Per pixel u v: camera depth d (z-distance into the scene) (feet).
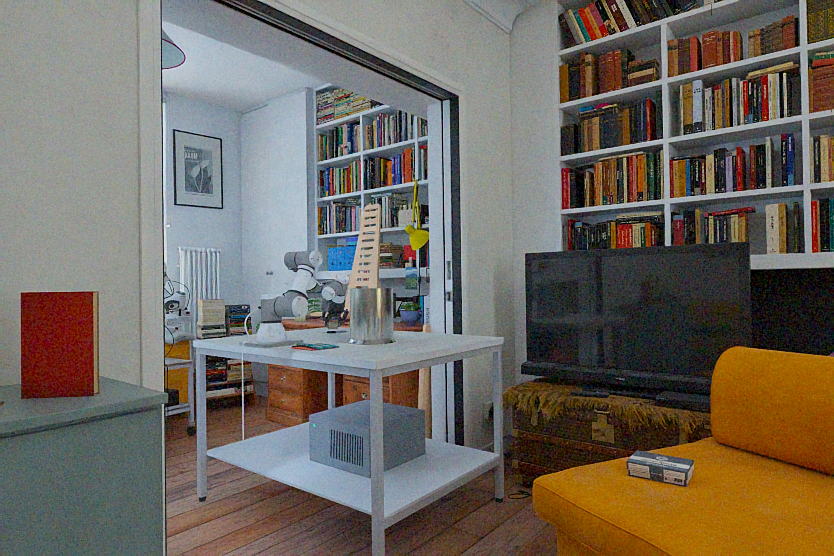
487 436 9.851
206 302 13.903
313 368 6.485
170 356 12.986
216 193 15.867
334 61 7.720
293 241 14.823
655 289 8.084
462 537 6.906
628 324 8.340
